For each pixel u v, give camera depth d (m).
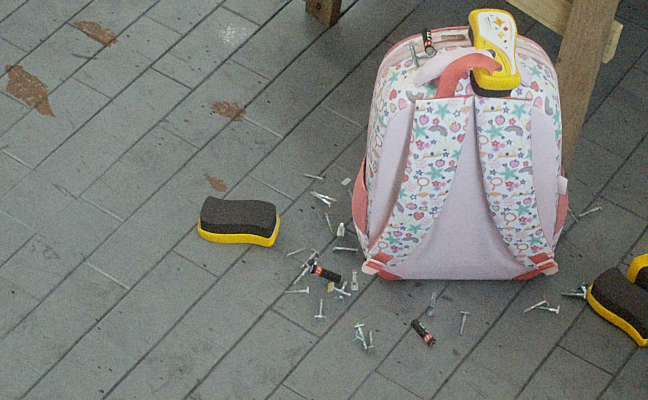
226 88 2.823
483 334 2.467
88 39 2.909
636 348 2.447
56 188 2.671
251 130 2.756
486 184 2.320
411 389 2.400
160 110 2.789
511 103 2.230
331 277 2.521
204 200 2.651
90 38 2.910
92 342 2.461
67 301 2.514
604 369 2.422
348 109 2.787
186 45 2.897
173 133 2.754
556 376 2.414
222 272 2.550
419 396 2.393
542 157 2.319
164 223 2.618
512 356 2.439
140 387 2.406
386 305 2.504
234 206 2.581
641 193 2.655
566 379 2.410
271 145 2.732
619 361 2.431
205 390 2.402
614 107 2.786
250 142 2.737
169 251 2.580
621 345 2.451
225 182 2.677
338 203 2.645
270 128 2.758
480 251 2.474
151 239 2.596
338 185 2.671
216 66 2.860
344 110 2.786
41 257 2.573
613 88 2.818
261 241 2.573
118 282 2.539
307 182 2.676
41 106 2.797
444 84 2.215
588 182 2.672
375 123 2.318
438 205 2.350
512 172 2.299
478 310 2.497
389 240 2.416
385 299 2.512
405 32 2.915
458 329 2.473
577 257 2.566
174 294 2.522
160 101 2.803
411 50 2.281
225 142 2.737
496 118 2.241
